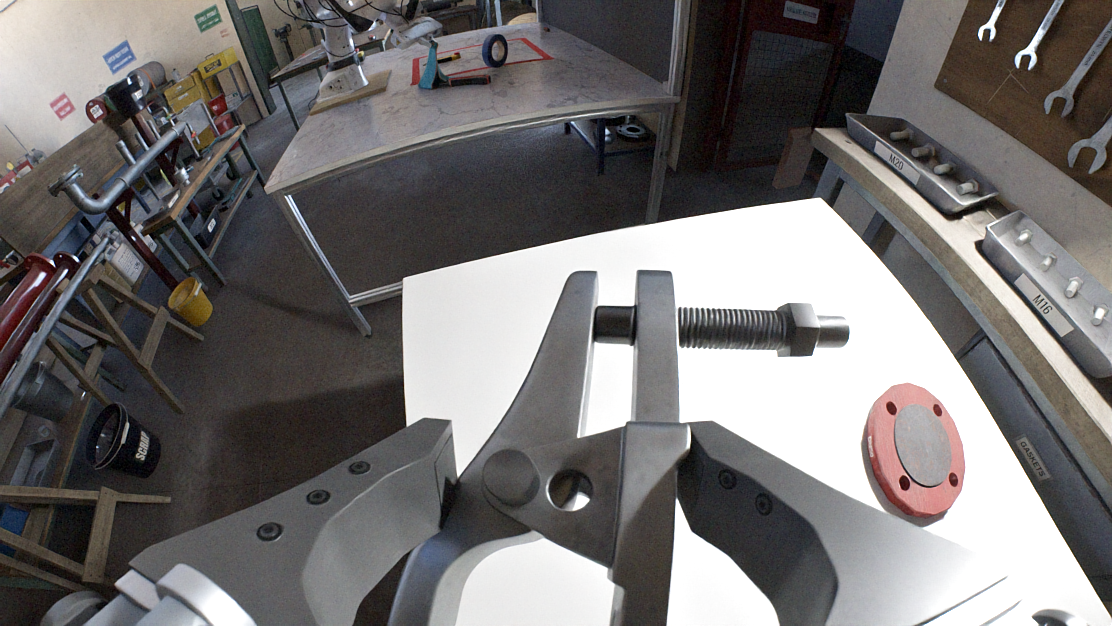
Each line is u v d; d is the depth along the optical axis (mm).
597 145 1839
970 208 402
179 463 994
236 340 1394
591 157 2090
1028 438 236
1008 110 342
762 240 489
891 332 371
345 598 53
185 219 2279
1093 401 156
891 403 299
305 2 846
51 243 826
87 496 537
